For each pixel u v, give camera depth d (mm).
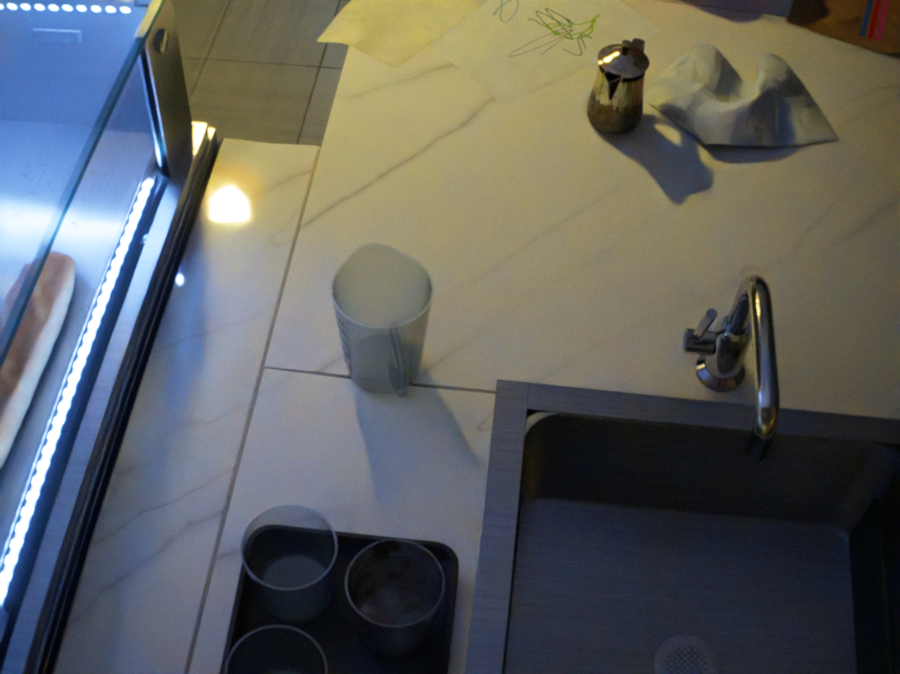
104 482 1079
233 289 1225
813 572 1186
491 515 1050
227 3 3084
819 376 1150
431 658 959
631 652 1133
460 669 955
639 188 1323
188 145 1315
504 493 1065
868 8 1567
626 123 1355
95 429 1066
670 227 1283
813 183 1332
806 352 1170
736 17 1543
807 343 1178
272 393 1139
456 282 1231
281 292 1223
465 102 1418
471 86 1437
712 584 1180
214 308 1208
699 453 1144
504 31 1510
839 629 1141
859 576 1153
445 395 1138
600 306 1210
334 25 1539
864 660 1091
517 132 1383
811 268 1245
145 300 1174
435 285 1228
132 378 1143
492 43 1493
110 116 1051
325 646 967
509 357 1168
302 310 1206
